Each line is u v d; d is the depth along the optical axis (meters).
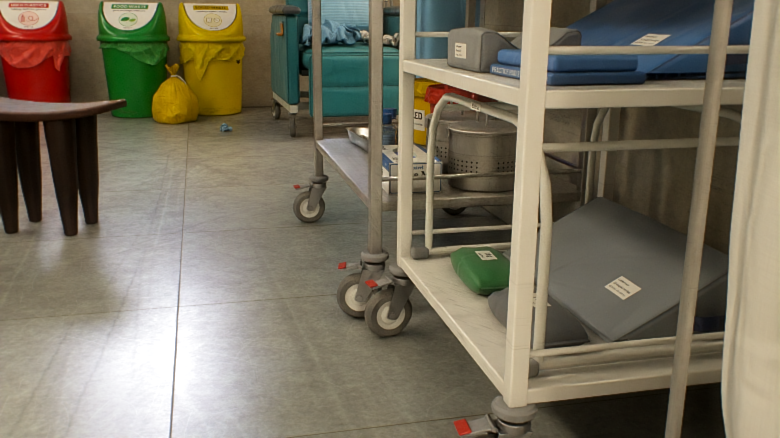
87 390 1.343
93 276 1.909
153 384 1.366
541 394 1.009
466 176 1.637
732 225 0.714
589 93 0.915
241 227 2.347
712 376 1.068
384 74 3.900
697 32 1.072
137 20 4.522
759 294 0.645
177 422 1.242
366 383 1.376
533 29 0.876
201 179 2.997
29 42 4.390
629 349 1.125
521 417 0.988
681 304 0.691
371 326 1.547
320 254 2.096
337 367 1.437
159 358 1.467
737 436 0.697
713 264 1.177
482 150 1.665
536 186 0.928
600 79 0.966
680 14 1.179
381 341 1.551
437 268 1.468
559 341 1.099
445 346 1.531
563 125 1.994
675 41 1.083
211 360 1.461
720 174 1.400
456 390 1.355
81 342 1.534
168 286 1.845
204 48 4.614
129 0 4.842
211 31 4.637
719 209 1.408
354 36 3.973
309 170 3.184
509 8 2.297
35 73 4.450
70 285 1.846
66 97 4.627
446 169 1.861
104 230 2.301
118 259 2.039
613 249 1.346
